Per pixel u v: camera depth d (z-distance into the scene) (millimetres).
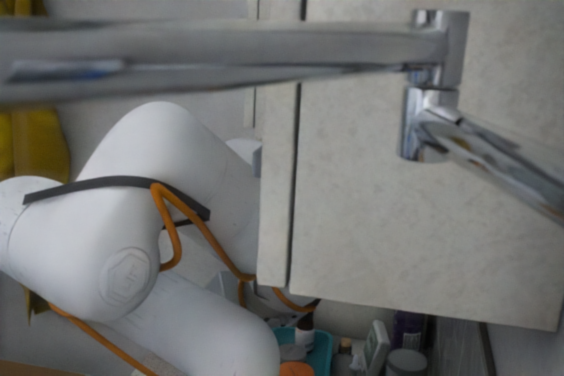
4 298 1816
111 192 401
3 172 1552
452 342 735
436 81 166
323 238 335
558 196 107
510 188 123
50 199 432
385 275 333
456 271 325
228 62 106
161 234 1647
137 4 1486
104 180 403
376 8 296
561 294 316
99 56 87
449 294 329
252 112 1036
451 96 168
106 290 394
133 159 408
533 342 375
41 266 400
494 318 327
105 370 1812
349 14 300
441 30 162
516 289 320
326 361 992
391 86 305
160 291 602
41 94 83
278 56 115
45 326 1813
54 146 1508
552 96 291
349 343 904
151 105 437
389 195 321
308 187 329
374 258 332
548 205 110
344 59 130
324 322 1115
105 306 401
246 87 115
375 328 984
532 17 283
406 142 174
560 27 282
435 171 312
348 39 131
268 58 113
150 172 408
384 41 141
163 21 100
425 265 327
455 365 680
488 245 317
